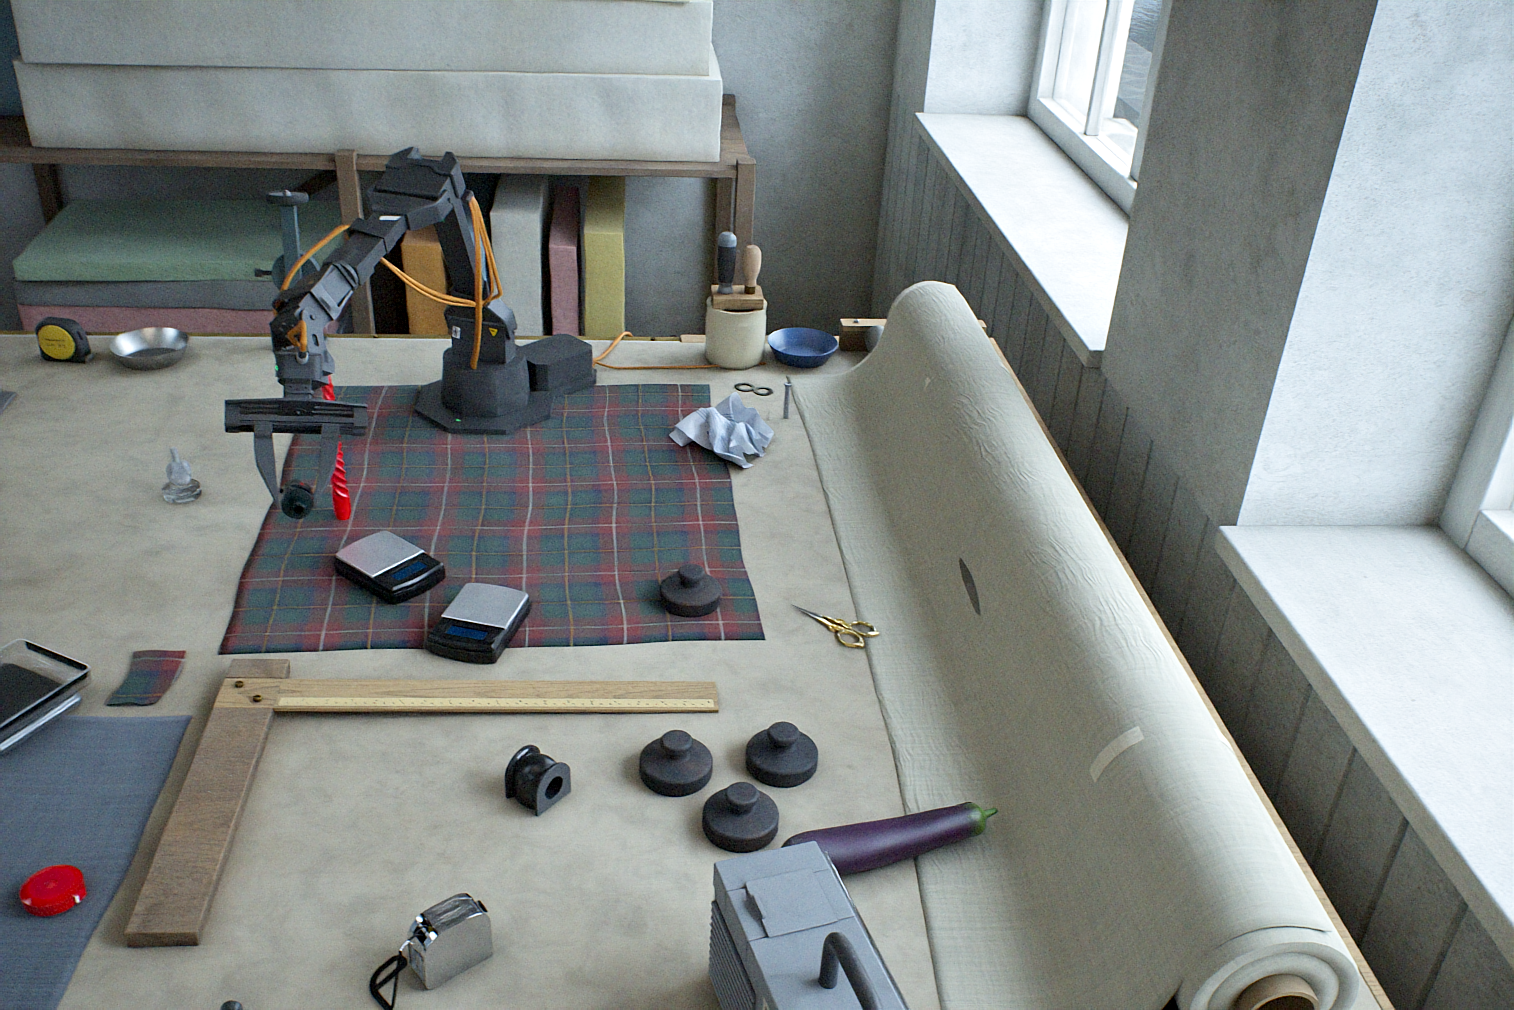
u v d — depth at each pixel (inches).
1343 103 58.16
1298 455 66.46
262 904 47.85
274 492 58.32
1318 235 60.57
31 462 73.86
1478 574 65.26
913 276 142.22
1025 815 52.59
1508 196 60.37
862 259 163.47
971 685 59.94
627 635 62.59
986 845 51.91
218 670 59.07
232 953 45.95
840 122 154.76
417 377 85.29
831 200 159.38
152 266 132.79
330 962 45.81
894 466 76.81
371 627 62.20
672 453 78.06
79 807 51.43
